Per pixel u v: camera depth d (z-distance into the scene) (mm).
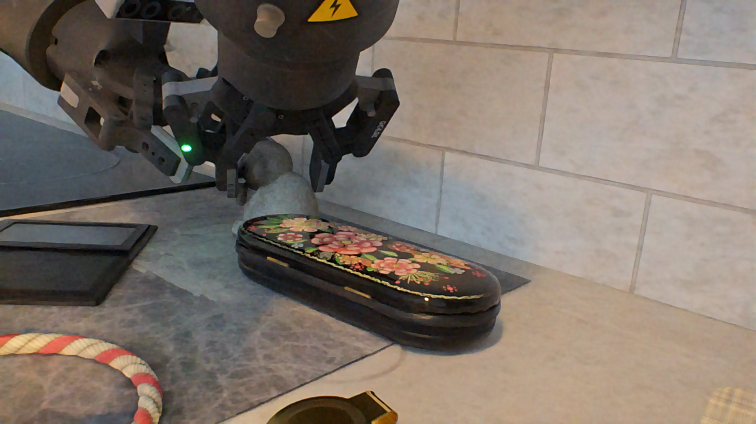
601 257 417
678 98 372
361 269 325
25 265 364
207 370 280
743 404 283
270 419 246
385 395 274
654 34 375
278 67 318
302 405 252
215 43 644
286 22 278
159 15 474
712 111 361
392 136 515
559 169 427
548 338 338
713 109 361
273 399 265
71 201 500
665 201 386
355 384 281
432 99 484
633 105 389
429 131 490
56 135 755
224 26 292
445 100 477
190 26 667
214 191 575
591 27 398
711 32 355
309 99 341
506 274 422
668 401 285
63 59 482
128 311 330
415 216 512
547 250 441
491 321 319
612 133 400
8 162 608
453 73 468
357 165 544
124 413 246
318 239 363
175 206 520
